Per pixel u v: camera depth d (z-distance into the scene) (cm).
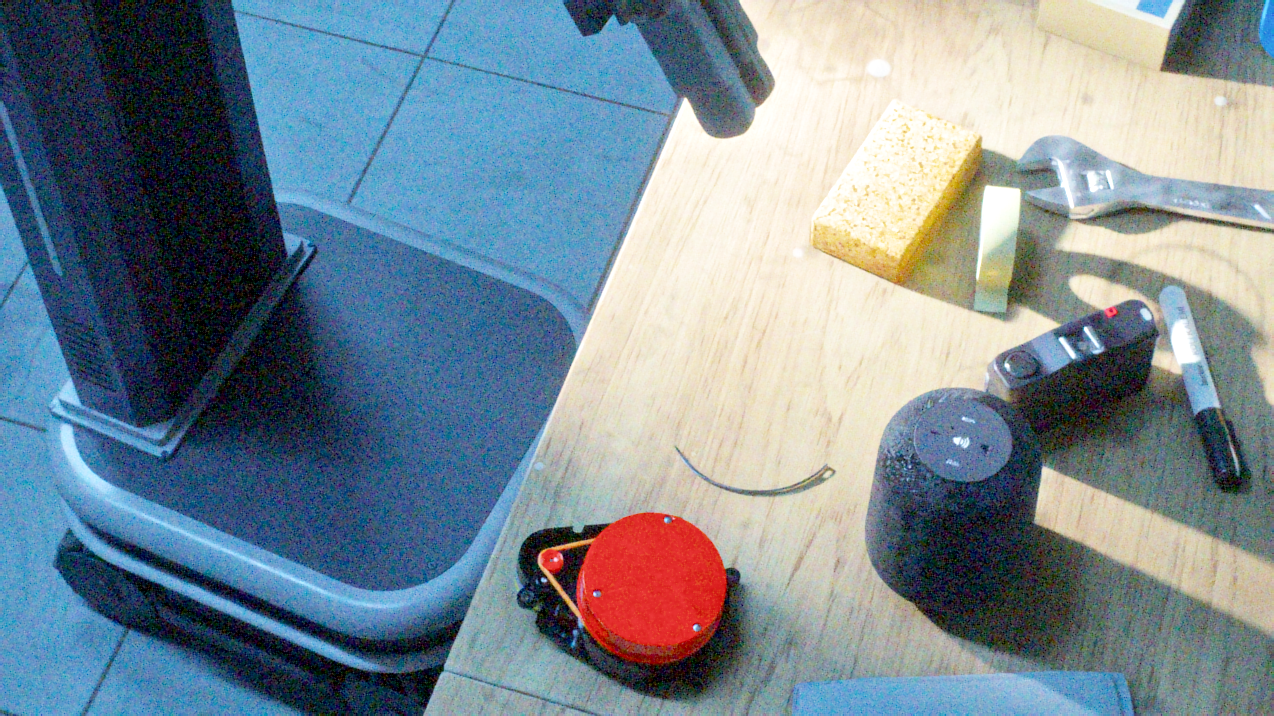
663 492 132.5
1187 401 135.6
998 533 120.6
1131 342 131.1
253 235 212.2
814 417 135.3
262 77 270.5
